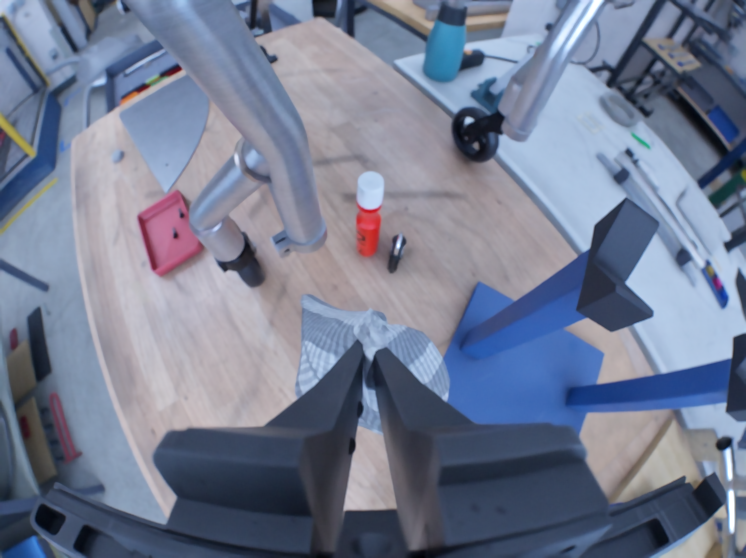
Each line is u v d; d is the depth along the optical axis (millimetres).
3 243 1418
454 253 473
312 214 230
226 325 424
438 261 467
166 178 505
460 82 622
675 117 2178
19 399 1085
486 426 58
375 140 544
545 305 212
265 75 118
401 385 87
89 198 494
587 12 175
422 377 146
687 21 1166
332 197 499
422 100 590
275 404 391
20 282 1328
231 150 531
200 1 72
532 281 463
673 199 554
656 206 491
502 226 493
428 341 162
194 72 98
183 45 84
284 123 145
